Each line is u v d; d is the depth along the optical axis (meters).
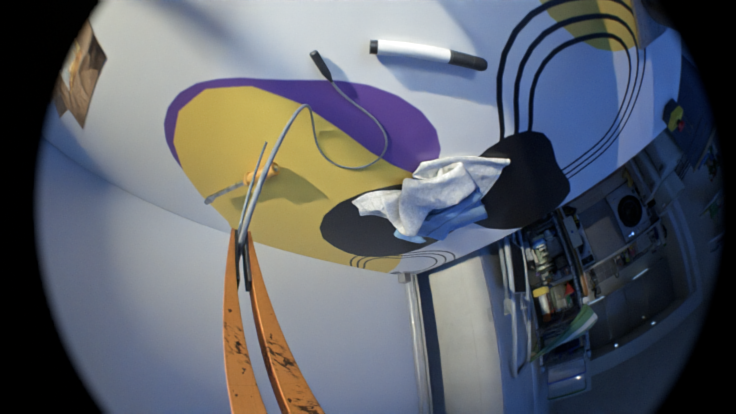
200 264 0.415
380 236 0.575
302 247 0.600
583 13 0.111
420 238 0.570
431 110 0.276
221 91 0.207
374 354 0.629
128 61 0.100
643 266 1.593
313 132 0.286
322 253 0.644
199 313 0.356
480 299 0.817
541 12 0.137
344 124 0.286
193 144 0.262
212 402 0.248
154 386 0.160
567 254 1.009
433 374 0.813
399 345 0.713
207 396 0.249
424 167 0.351
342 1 0.150
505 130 0.306
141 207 0.330
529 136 0.315
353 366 0.559
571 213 2.277
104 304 0.153
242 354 0.052
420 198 0.389
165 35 0.110
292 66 0.206
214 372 0.302
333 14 0.162
